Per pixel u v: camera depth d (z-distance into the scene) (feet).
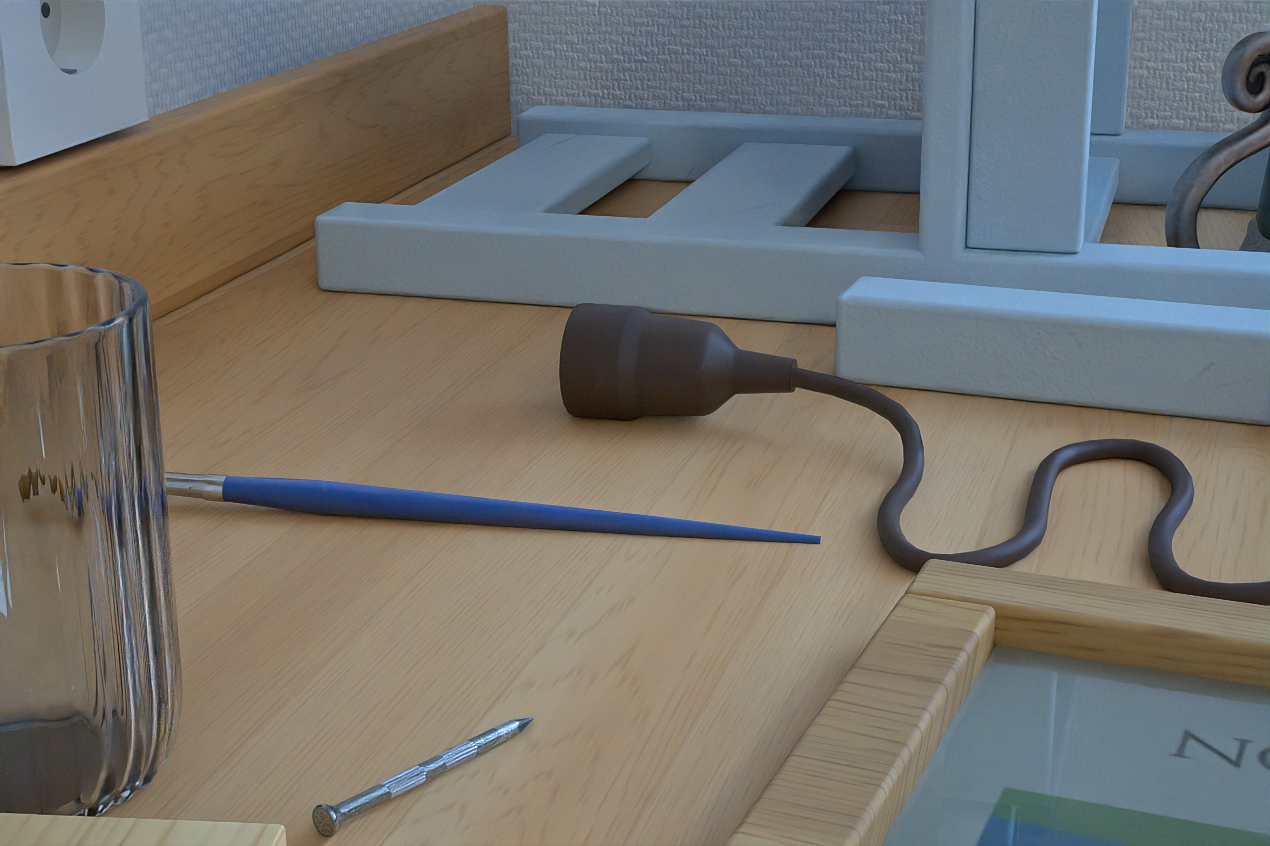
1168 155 2.937
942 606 1.458
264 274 2.644
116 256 2.324
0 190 2.096
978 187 2.294
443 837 1.271
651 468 1.916
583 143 3.107
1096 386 2.058
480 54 3.388
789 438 1.994
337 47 3.121
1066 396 2.073
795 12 3.492
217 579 1.672
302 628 1.577
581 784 1.334
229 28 2.783
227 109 2.554
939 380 2.120
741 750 1.377
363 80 2.942
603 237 2.422
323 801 1.317
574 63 3.636
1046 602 1.463
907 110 3.489
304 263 2.698
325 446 1.988
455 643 1.547
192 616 1.601
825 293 2.362
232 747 1.390
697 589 1.640
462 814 1.299
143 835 1.163
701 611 1.599
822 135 3.076
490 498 1.782
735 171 2.889
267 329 2.393
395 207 2.568
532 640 1.550
